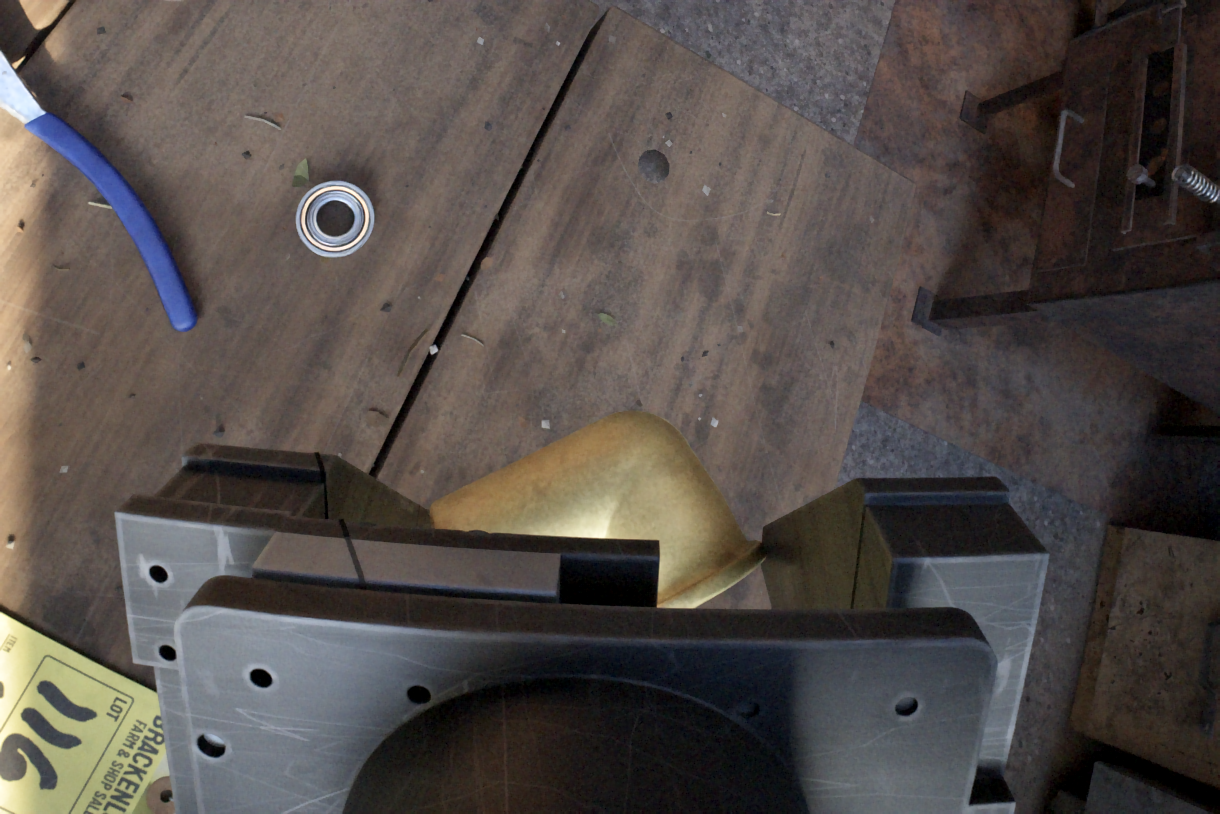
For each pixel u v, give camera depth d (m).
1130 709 1.180
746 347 0.374
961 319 1.340
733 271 0.384
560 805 0.071
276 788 0.090
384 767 0.083
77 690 0.241
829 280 0.402
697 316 0.370
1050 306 1.128
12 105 0.282
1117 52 1.242
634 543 0.107
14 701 0.233
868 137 1.493
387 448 0.317
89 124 0.301
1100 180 1.142
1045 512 1.389
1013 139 1.633
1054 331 1.520
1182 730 1.090
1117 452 1.490
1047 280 1.138
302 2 0.348
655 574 0.104
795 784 0.089
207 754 0.090
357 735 0.089
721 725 0.087
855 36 1.562
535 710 0.084
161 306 0.292
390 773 0.081
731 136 0.407
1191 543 1.252
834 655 0.089
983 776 0.113
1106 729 1.194
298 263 0.315
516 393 0.331
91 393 0.274
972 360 1.427
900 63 1.580
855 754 0.090
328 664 0.089
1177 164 1.008
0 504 0.251
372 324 0.318
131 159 0.303
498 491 0.191
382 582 0.096
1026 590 0.110
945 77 1.614
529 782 0.074
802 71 1.488
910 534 0.116
